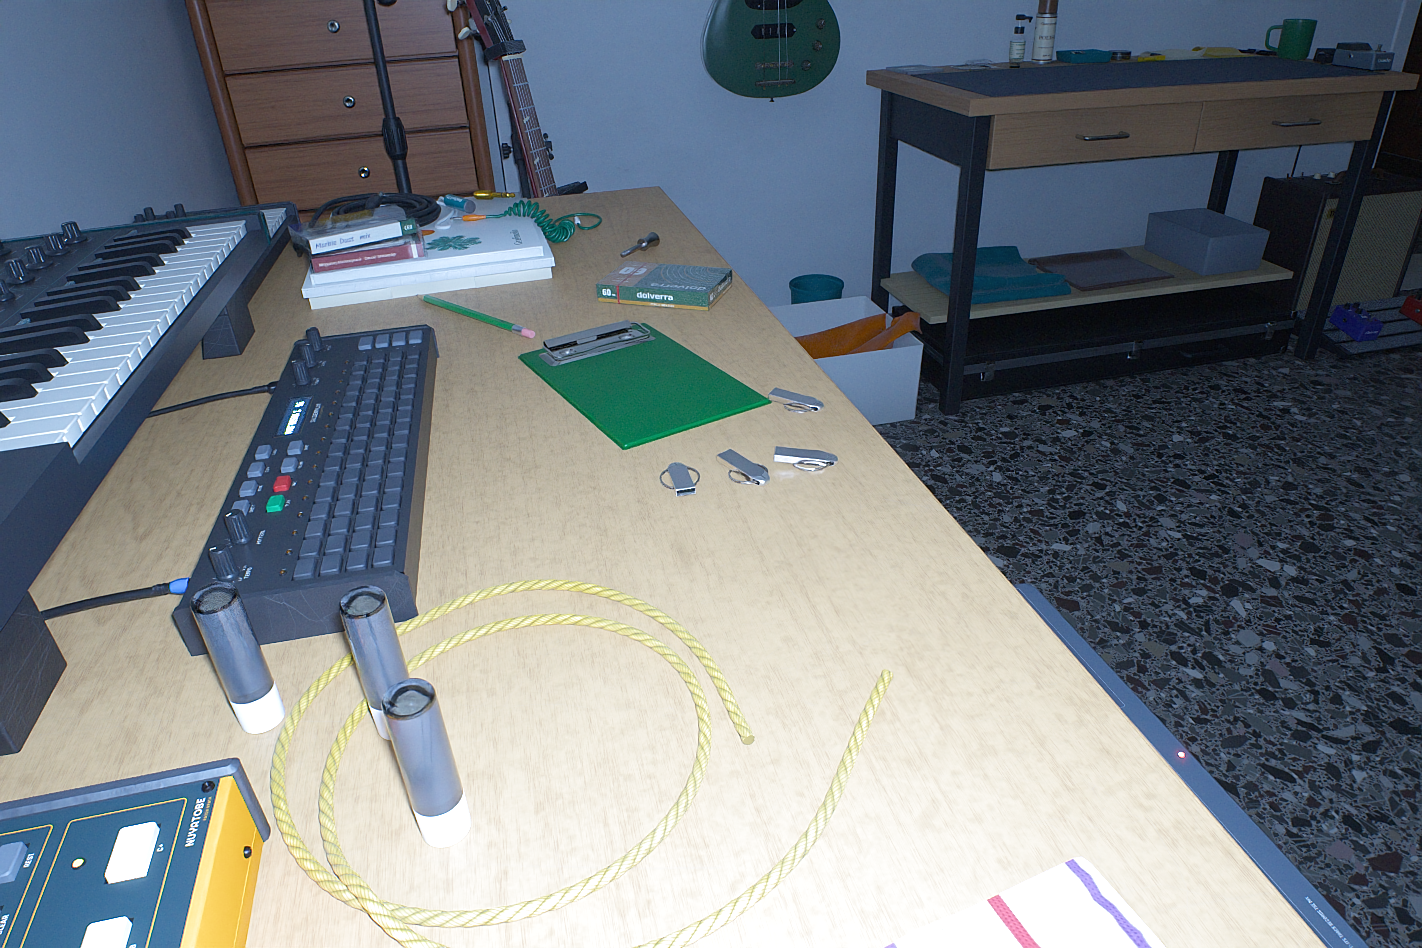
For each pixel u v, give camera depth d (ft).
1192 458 6.581
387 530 1.516
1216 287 7.919
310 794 1.158
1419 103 14.671
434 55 6.238
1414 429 6.840
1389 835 3.765
